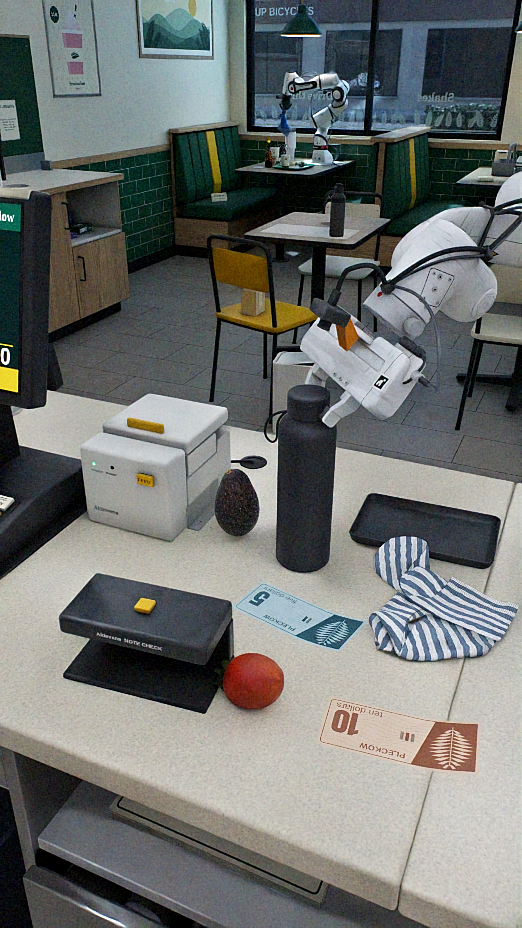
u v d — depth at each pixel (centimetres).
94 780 74.5
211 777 71.3
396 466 127.1
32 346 94.4
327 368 91.8
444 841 65.7
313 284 417.0
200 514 112.5
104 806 97.7
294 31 597.5
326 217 429.0
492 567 101.8
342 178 704.0
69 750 74.4
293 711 78.6
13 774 87.6
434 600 93.4
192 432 106.7
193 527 109.5
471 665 84.9
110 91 550.2
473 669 84.3
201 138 661.2
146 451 103.5
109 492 106.6
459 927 61.3
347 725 76.9
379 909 86.2
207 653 75.4
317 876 66.2
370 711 78.6
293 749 74.3
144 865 90.6
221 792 69.9
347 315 85.7
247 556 103.4
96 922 89.0
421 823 67.3
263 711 78.6
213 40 666.8
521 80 613.7
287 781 71.0
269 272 325.6
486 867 63.7
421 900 61.8
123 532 108.6
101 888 105.4
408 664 84.9
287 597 95.4
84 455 105.5
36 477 110.3
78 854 91.9
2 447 112.7
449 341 467.5
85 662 83.8
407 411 371.8
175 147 632.4
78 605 80.6
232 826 68.3
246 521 104.3
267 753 73.8
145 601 80.2
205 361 433.8
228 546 105.6
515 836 66.2
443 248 85.0
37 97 484.2
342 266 449.9
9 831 119.0
